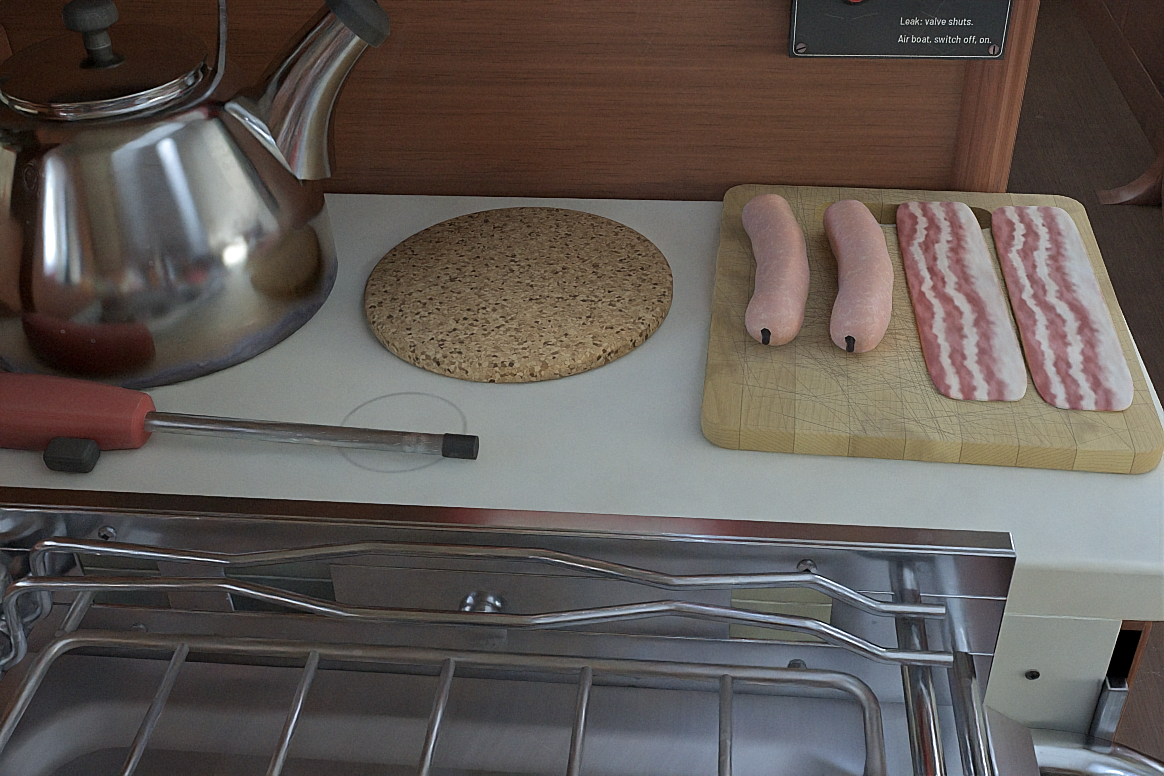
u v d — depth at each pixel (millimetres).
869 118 677
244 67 695
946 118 673
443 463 535
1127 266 2258
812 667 475
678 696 484
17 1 685
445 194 728
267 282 587
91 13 558
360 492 522
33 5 686
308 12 673
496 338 590
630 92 682
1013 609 494
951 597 448
